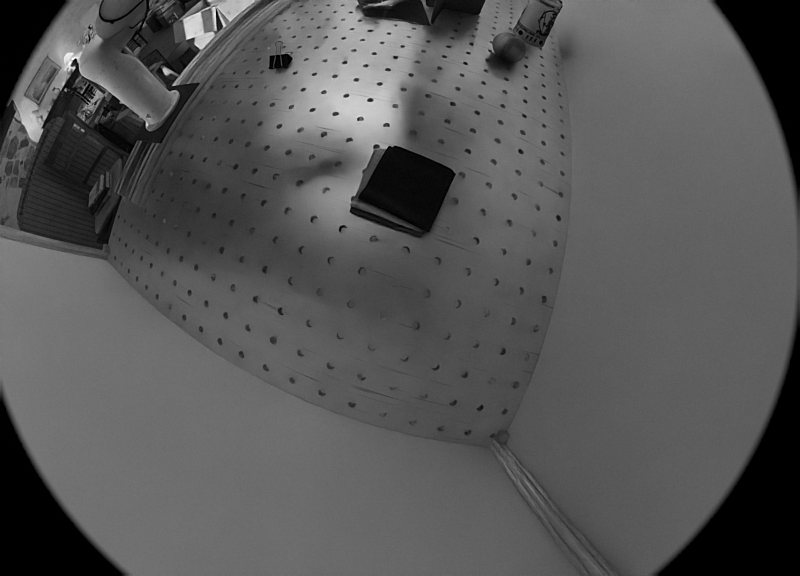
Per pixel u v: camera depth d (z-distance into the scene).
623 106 0.224
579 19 0.308
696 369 0.073
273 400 0.294
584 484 0.128
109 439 0.064
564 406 0.235
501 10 0.472
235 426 0.200
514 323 0.353
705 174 0.088
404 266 0.362
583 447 0.166
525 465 0.237
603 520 0.070
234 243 0.364
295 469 0.178
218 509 0.085
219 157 0.386
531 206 0.377
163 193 0.383
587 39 0.296
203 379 0.250
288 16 0.454
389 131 0.391
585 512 0.097
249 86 0.412
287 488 0.147
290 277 0.362
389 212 0.353
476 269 0.362
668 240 0.147
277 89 0.407
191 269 0.357
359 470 0.212
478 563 0.084
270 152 0.386
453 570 0.078
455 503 0.177
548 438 0.229
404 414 0.333
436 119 0.396
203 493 0.091
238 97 0.407
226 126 0.396
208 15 0.662
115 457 0.055
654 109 0.155
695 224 0.107
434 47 0.427
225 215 0.370
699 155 0.092
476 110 0.401
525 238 0.370
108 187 0.675
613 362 0.188
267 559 0.060
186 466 0.107
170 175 0.386
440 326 0.351
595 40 0.266
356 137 0.389
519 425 0.305
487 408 0.334
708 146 0.075
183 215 0.371
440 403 0.335
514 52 0.376
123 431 0.085
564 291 0.337
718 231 0.075
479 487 0.209
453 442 0.325
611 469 0.110
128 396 0.126
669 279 0.139
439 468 0.247
